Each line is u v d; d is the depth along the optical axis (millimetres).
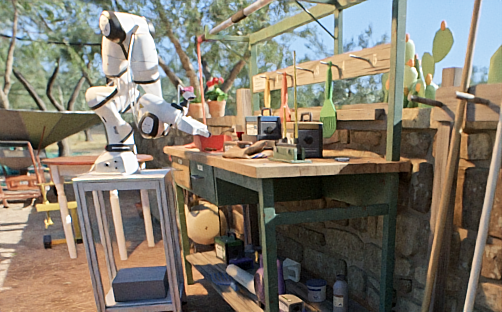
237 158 1807
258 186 1553
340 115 1924
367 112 1753
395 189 1790
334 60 1964
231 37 2671
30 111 5426
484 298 1603
